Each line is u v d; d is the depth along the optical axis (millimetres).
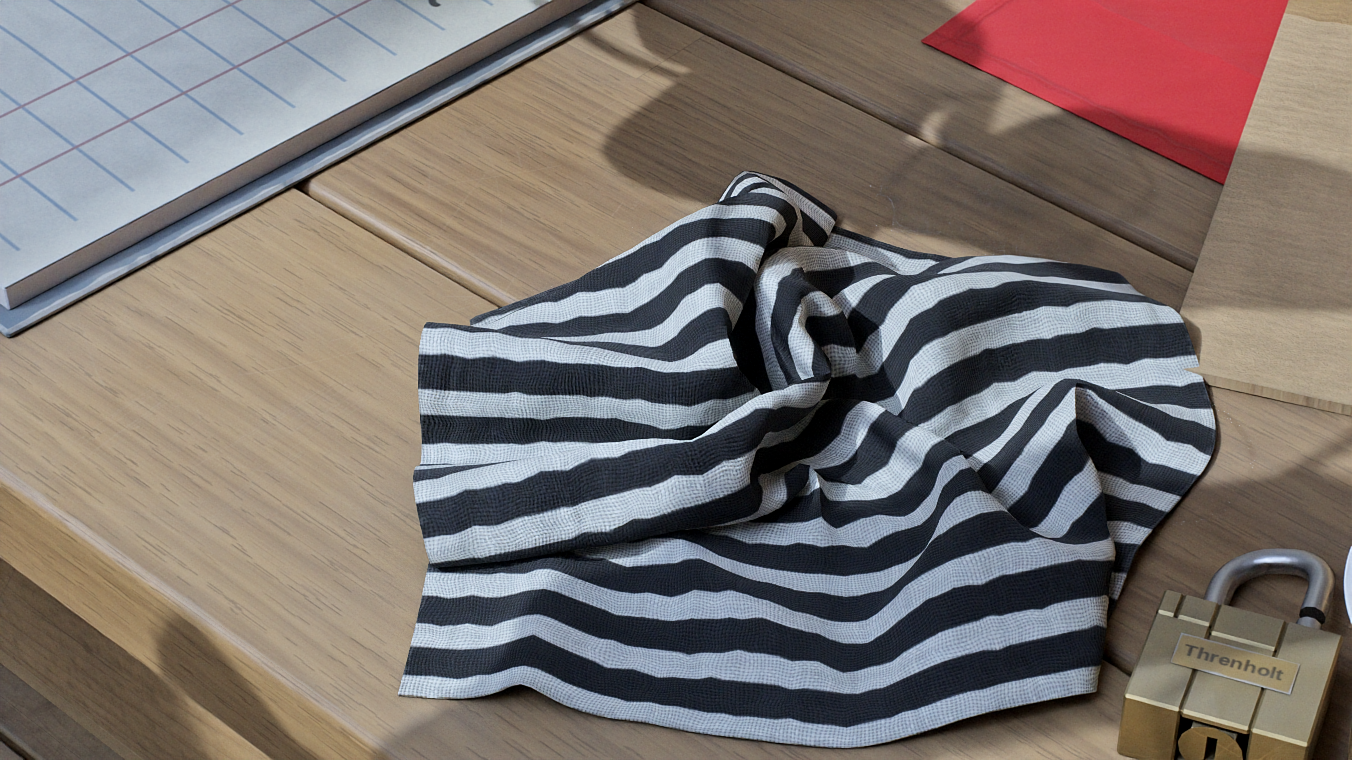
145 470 794
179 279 860
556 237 873
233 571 763
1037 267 834
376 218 882
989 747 711
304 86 915
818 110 922
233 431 806
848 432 787
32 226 860
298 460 796
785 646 729
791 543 764
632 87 934
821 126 915
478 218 881
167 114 903
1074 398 774
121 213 865
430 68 925
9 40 934
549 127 917
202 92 912
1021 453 773
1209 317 832
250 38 935
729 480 752
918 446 773
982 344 806
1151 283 851
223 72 921
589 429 788
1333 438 797
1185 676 698
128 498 785
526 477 754
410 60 926
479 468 760
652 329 796
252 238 875
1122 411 786
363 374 824
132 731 927
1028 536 735
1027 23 956
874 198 885
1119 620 744
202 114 903
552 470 755
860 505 775
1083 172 894
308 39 935
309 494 786
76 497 786
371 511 780
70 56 927
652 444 753
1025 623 725
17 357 833
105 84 916
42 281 848
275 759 759
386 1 952
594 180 895
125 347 835
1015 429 785
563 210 883
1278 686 695
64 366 829
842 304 818
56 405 816
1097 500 757
